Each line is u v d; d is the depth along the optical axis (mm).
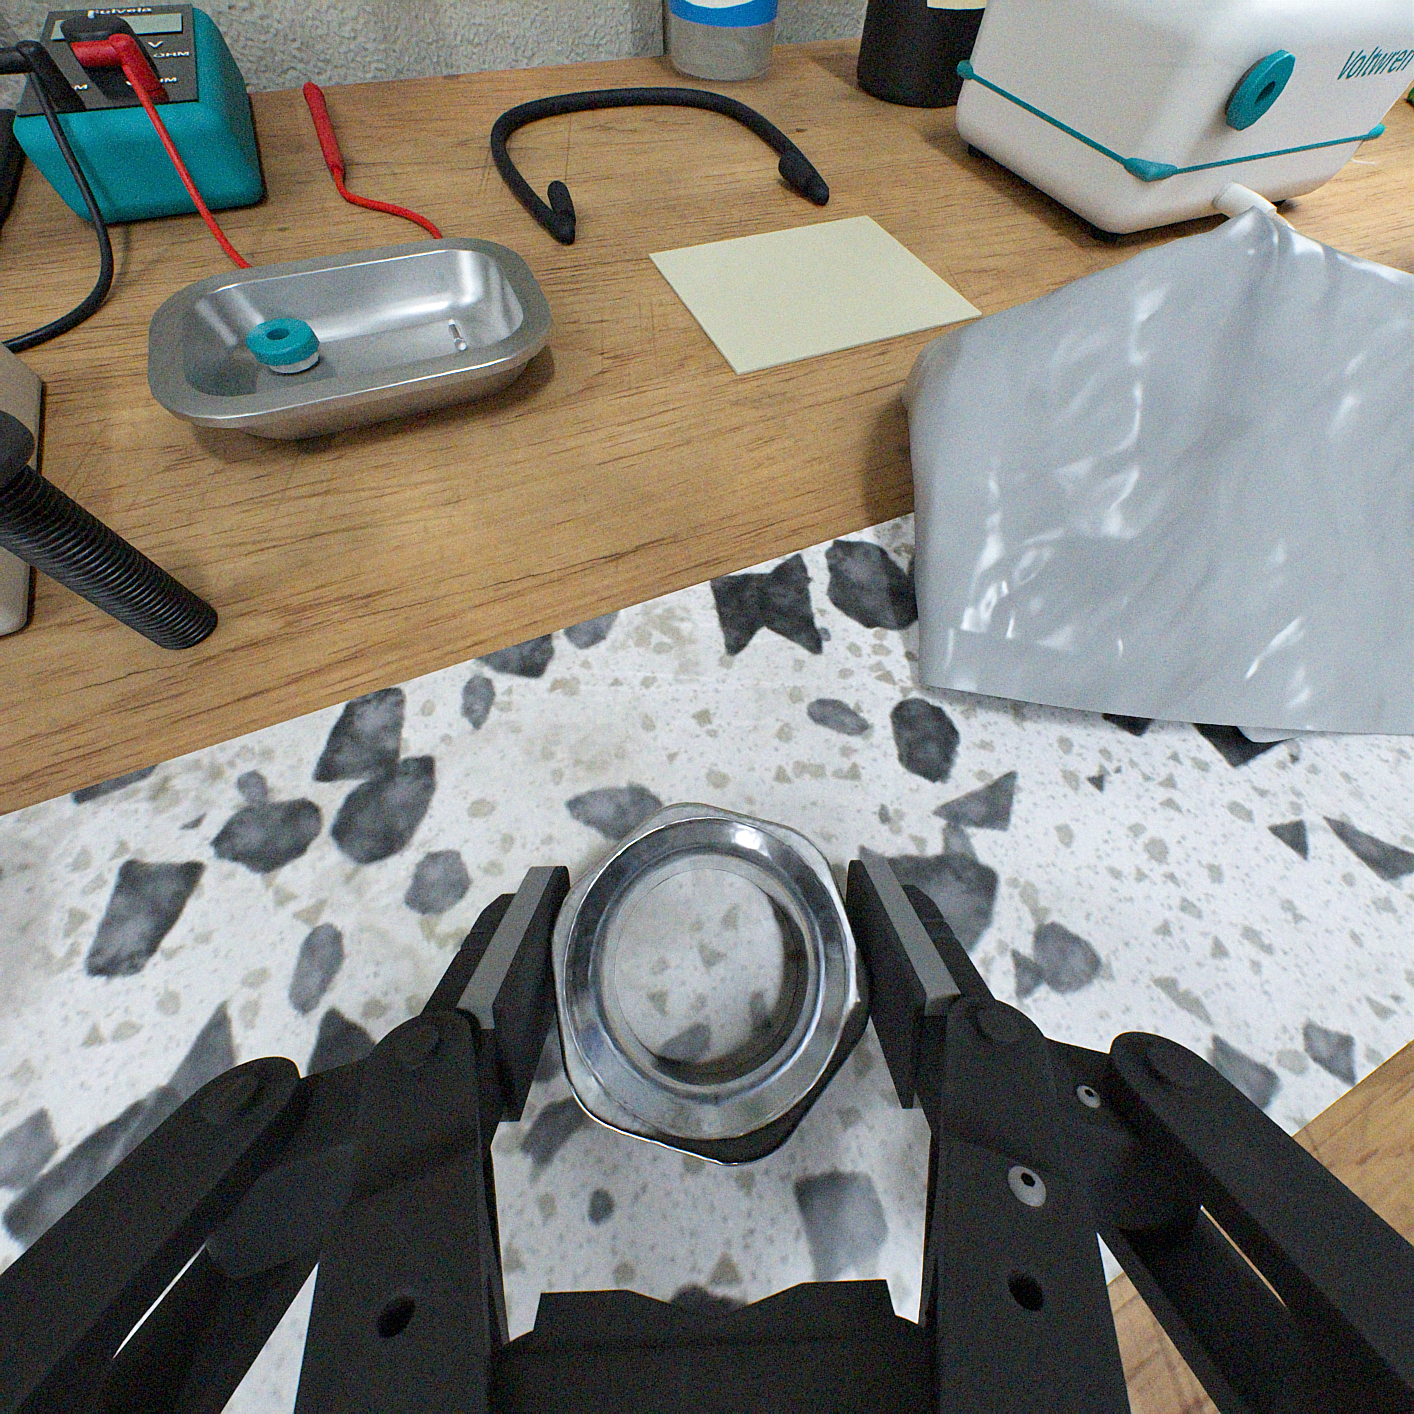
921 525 154
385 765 137
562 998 94
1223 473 136
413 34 364
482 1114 73
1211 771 145
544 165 304
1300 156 276
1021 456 140
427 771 136
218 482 182
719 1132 87
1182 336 125
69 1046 107
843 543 178
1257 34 218
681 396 213
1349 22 230
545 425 202
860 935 107
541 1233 97
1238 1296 61
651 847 109
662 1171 102
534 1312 93
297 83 360
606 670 152
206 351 193
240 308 203
